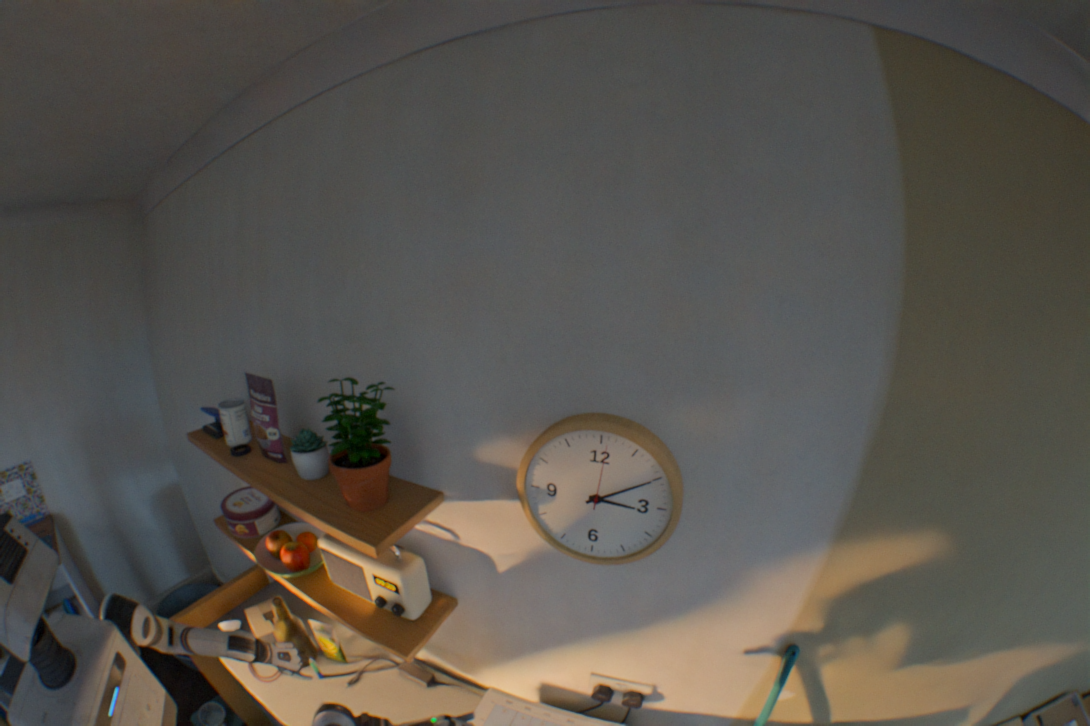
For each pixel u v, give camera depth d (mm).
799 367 453
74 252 883
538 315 570
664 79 436
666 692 635
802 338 445
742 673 563
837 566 469
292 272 758
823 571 479
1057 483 259
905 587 421
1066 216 201
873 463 429
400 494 685
